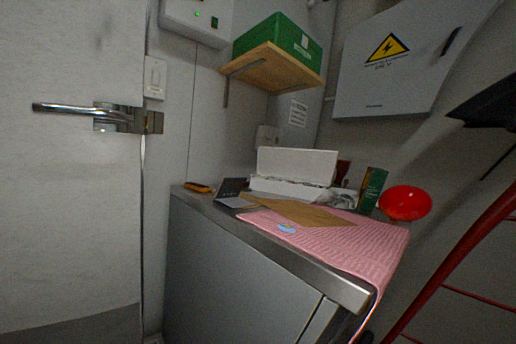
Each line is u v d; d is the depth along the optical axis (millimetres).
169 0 401
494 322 470
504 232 449
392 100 594
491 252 464
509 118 383
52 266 449
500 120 389
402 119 623
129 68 395
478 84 469
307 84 579
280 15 394
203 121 621
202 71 562
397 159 653
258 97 703
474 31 437
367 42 636
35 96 331
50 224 418
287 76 546
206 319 433
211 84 591
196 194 495
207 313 427
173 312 666
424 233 578
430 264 562
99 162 431
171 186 608
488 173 460
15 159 347
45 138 363
